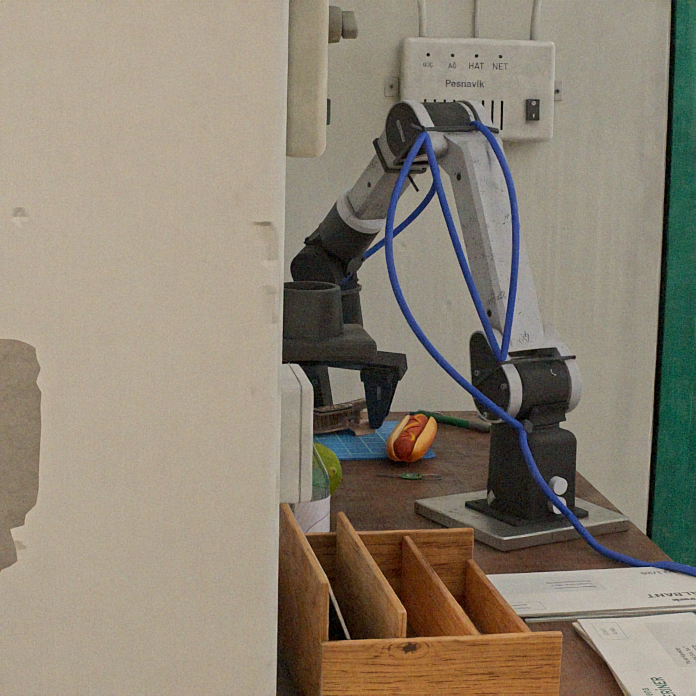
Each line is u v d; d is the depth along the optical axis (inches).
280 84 43.68
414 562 57.50
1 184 43.07
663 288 92.86
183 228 43.87
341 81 88.34
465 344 91.51
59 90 42.88
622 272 92.09
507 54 87.73
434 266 90.60
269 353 44.74
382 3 87.94
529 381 69.32
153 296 44.05
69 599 45.09
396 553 59.44
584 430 93.24
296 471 49.68
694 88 90.83
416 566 57.21
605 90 90.28
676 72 90.55
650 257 92.18
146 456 44.72
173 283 44.07
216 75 43.34
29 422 44.08
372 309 90.53
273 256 44.34
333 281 79.98
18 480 44.29
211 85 43.36
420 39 87.08
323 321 55.52
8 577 44.76
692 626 58.17
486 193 70.96
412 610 57.84
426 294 90.79
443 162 72.20
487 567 65.61
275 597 46.10
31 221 43.32
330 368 90.74
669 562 64.46
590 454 93.52
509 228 71.15
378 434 85.44
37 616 45.05
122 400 44.38
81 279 43.73
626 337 92.72
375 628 52.41
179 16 42.97
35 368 43.91
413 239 90.22
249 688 46.23
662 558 66.93
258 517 45.43
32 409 44.05
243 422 44.93
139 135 43.33
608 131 90.68
